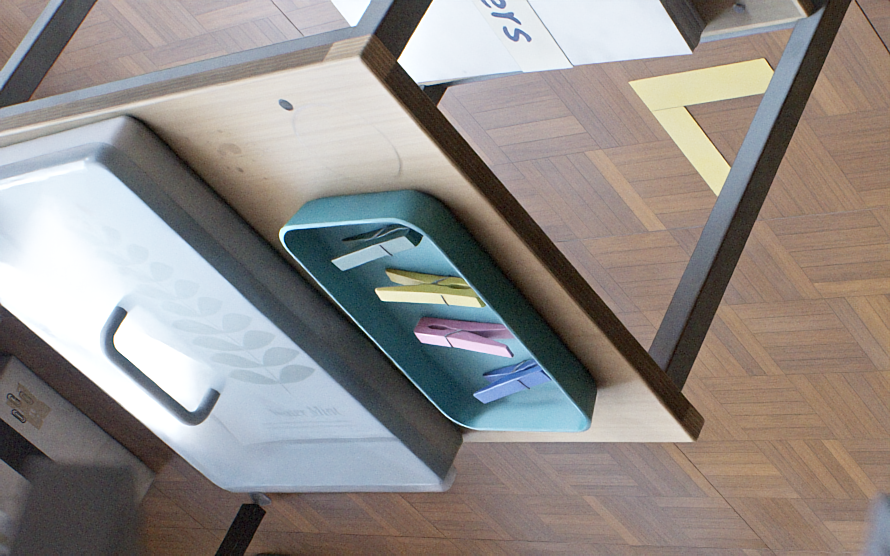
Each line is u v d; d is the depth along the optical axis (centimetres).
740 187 122.3
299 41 101.9
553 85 179.4
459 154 99.0
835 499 229.2
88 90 115.1
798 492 231.3
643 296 206.1
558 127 185.0
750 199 122.4
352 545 307.5
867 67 159.9
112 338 118.9
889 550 7.7
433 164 99.4
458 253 102.3
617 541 265.0
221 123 104.1
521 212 102.7
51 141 111.1
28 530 6.9
